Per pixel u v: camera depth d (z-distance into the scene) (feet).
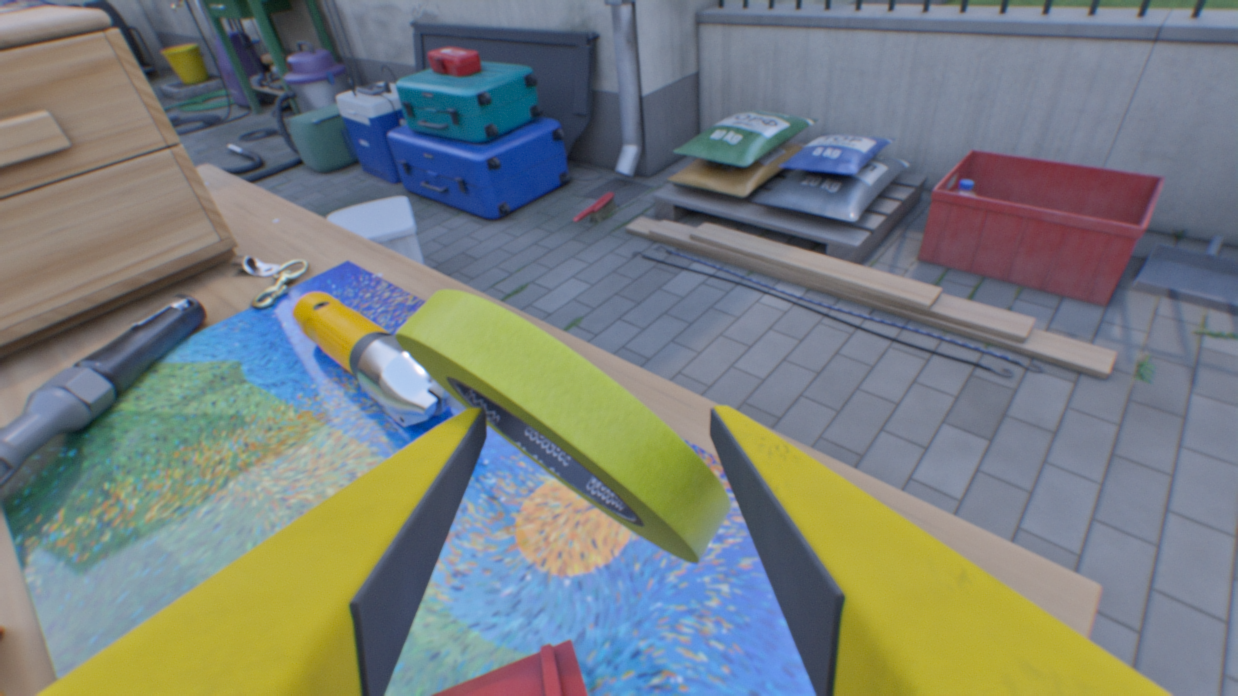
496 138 7.888
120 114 1.751
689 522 0.523
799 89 7.880
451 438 0.472
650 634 0.936
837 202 6.186
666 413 1.324
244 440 1.396
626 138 8.183
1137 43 5.533
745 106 8.530
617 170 8.323
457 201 8.292
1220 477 3.836
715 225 6.851
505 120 7.849
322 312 1.542
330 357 1.626
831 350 5.228
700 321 5.772
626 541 1.073
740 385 4.996
